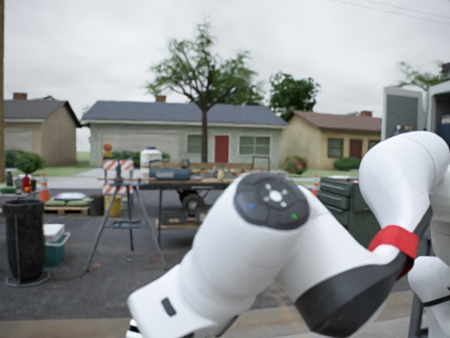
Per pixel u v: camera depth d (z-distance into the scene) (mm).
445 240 653
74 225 5033
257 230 255
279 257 269
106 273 3140
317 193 4184
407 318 2311
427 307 756
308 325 316
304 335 2125
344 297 287
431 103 5555
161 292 327
